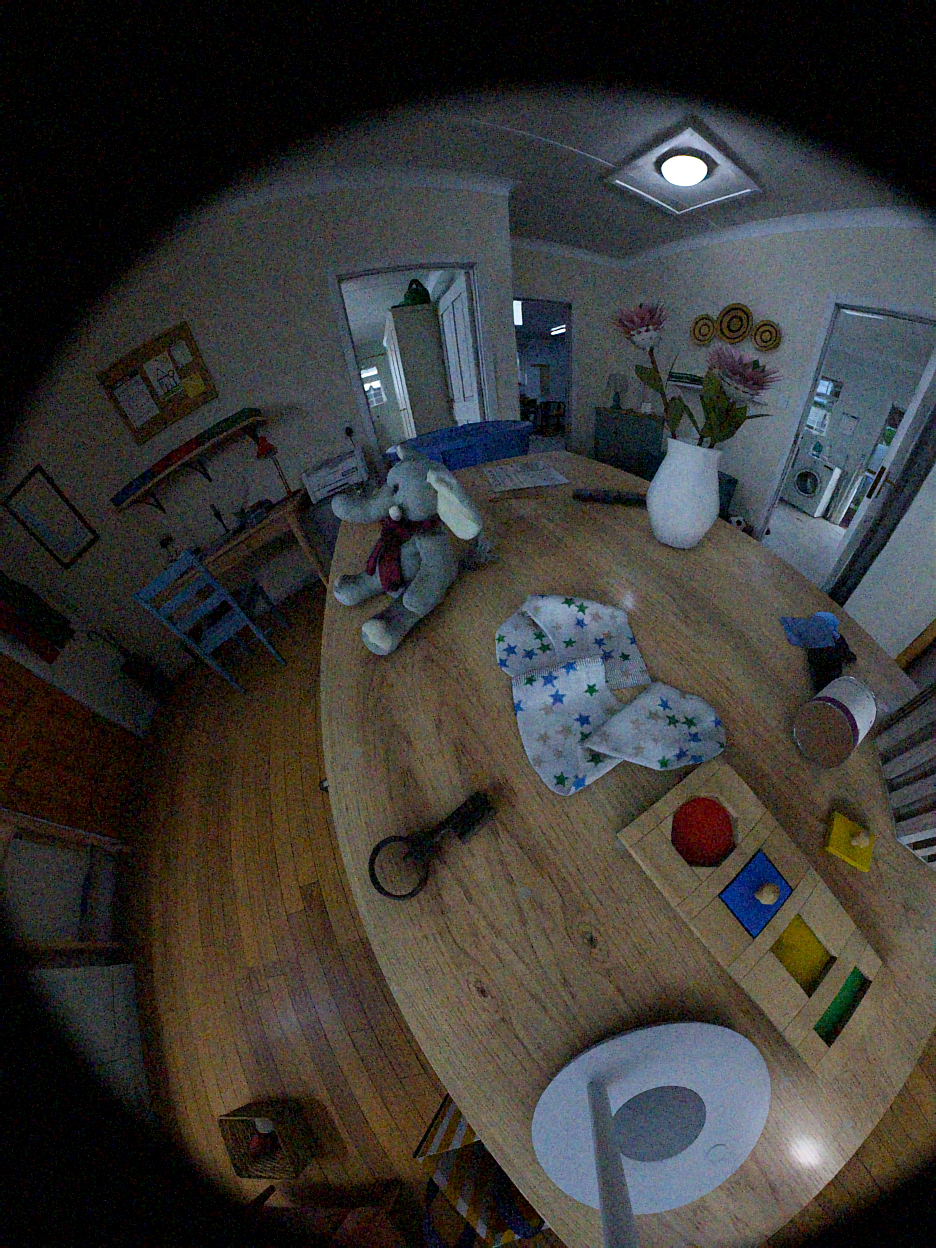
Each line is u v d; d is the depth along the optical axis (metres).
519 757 0.261
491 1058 0.109
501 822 0.227
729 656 0.325
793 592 0.414
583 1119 0.070
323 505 1.219
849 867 0.172
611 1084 0.089
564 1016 0.134
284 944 0.556
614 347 1.885
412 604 0.301
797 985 0.115
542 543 0.467
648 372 0.246
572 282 1.183
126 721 0.817
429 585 0.310
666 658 0.323
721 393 0.241
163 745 0.957
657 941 0.167
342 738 0.268
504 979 0.152
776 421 1.297
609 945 0.168
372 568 0.336
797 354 0.826
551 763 0.255
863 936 0.122
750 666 0.317
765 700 0.289
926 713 0.168
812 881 0.165
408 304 1.079
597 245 0.819
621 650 0.326
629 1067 0.097
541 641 0.334
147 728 1.007
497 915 0.183
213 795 0.843
